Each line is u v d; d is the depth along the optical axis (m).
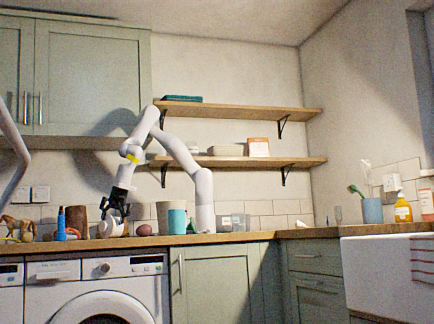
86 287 1.771
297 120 2.866
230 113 2.618
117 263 1.821
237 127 2.751
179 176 2.572
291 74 2.951
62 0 2.278
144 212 2.460
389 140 2.134
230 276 1.947
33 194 2.271
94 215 2.370
